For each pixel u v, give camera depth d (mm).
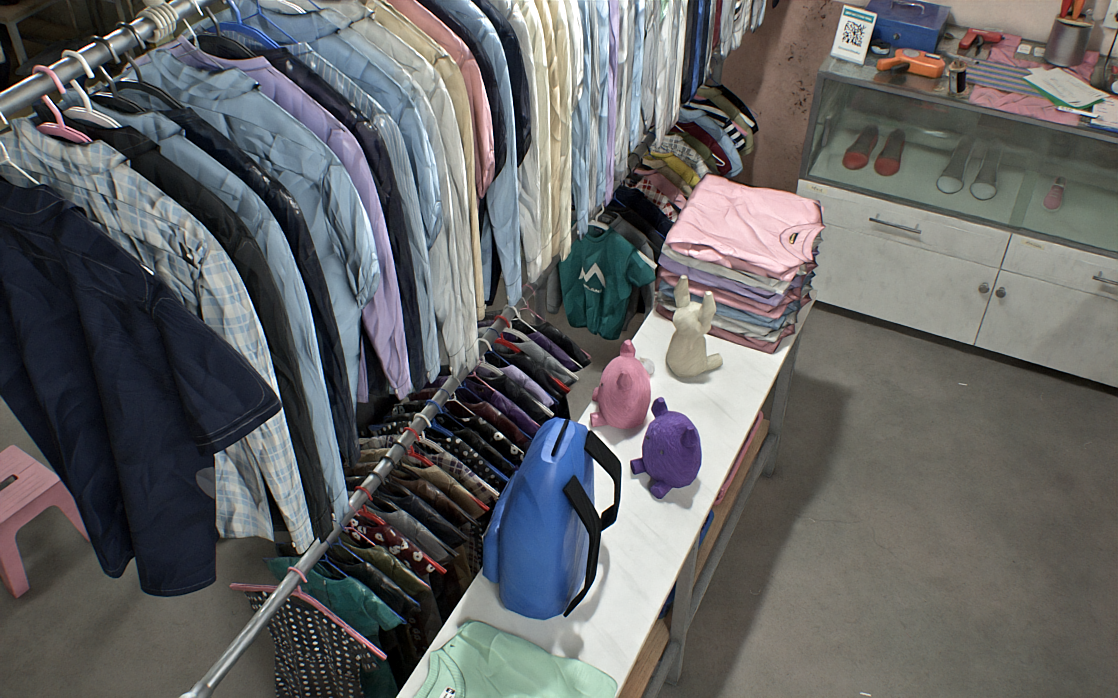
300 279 1561
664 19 2666
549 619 2256
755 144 4345
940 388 3792
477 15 1921
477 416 2813
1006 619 3106
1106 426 3660
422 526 2567
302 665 2561
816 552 3276
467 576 2918
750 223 2865
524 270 4280
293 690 2699
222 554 3273
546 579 2140
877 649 3034
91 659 3014
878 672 2982
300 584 2533
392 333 1879
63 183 1468
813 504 3411
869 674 2978
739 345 2876
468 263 2038
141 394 1524
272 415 1479
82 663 3005
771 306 2780
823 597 3159
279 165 1649
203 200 1449
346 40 1769
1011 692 2938
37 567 3240
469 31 1896
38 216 1367
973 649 3035
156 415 1552
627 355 2607
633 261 3399
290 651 2555
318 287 1612
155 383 1517
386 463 2551
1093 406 3729
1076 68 3497
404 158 1740
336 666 2491
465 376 2790
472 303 2105
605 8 2294
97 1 5366
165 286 1370
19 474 3173
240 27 1665
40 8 5151
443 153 1832
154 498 1644
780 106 4198
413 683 2150
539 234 2312
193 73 1616
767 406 3727
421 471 2682
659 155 3729
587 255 3458
